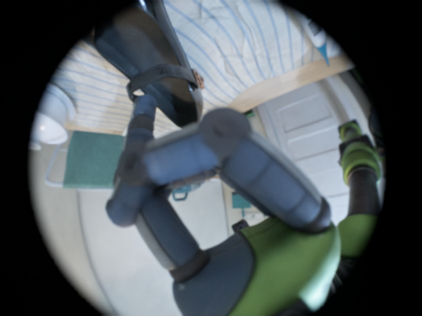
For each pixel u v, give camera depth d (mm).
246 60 97
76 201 373
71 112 78
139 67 73
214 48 82
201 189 1261
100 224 479
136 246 616
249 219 1212
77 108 91
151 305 434
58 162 212
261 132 1155
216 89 154
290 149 979
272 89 149
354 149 90
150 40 53
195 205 1148
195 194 1183
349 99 378
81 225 370
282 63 91
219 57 95
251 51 83
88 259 307
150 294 490
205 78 129
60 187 222
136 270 528
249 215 1199
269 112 1135
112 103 124
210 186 1376
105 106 122
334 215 565
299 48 60
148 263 622
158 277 618
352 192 71
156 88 104
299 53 66
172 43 53
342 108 462
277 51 75
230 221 1405
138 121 51
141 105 54
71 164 173
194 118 149
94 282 241
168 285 637
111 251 463
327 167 672
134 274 500
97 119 139
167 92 117
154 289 538
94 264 330
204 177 58
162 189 55
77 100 80
